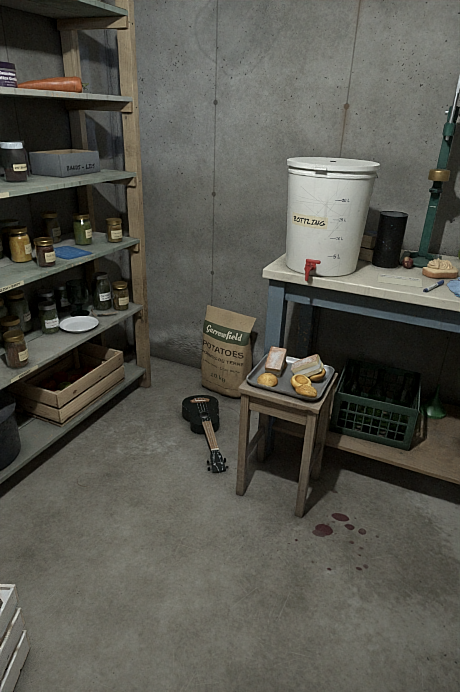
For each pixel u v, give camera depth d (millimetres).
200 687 1267
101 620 1424
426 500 1921
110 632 1392
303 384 1649
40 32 1929
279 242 2314
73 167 1909
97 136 2356
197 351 2796
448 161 1881
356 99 1932
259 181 2237
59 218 2242
